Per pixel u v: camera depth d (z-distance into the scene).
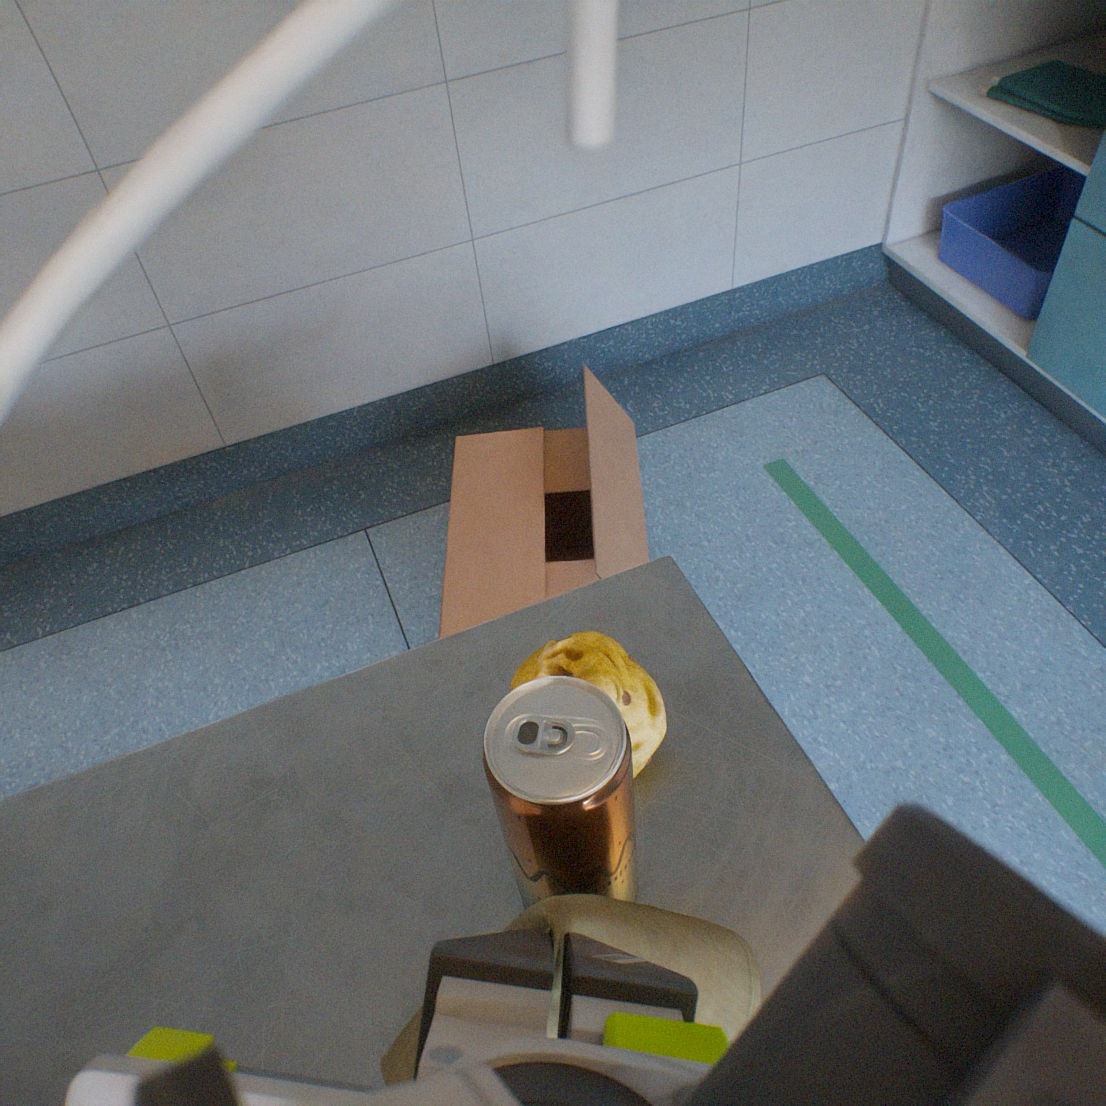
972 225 2.148
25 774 1.579
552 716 0.348
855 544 1.758
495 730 0.347
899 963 0.068
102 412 1.779
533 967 0.190
